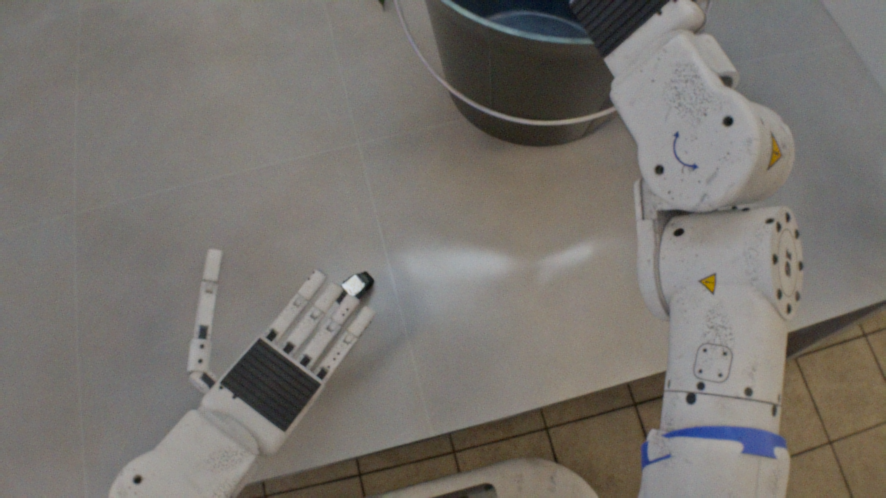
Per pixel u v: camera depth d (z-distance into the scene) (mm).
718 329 384
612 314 672
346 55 824
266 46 834
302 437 622
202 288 563
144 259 705
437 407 633
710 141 374
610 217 720
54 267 702
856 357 1363
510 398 636
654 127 400
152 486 427
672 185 394
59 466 609
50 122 790
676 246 417
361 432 624
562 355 654
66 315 678
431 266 697
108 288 691
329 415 631
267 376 548
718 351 378
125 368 652
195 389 643
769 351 373
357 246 709
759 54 822
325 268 698
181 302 683
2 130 787
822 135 766
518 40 546
